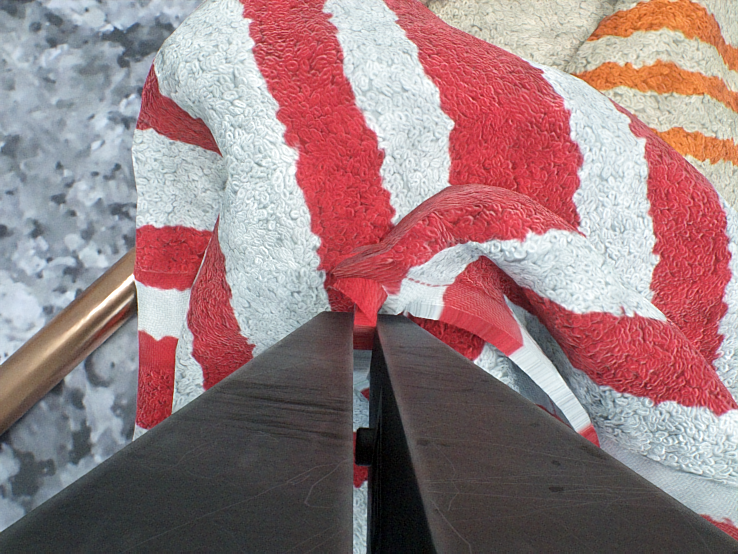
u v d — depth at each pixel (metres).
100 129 0.190
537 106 0.127
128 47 0.197
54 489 0.167
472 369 0.072
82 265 0.181
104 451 0.170
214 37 0.128
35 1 0.200
